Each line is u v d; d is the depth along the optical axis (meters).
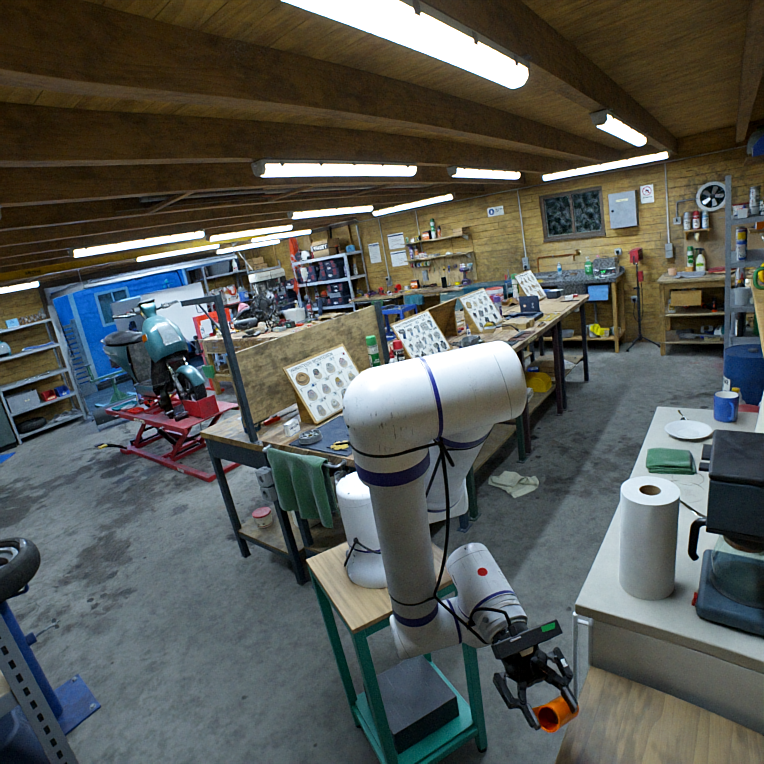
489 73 1.174
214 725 1.715
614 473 2.963
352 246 7.813
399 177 3.791
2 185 1.734
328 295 8.416
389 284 7.724
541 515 2.704
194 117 1.753
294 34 1.253
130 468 4.595
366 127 2.482
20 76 0.857
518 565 2.332
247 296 9.376
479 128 2.335
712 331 4.974
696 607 0.816
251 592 2.491
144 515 3.562
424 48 0.948
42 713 0.923
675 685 0.835
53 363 6.855
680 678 0.824
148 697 1.885
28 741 0.972
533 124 2.929
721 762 0.714
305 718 1.693
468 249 6.720
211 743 1.643
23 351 6.225
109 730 1.756
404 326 3.054
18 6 0.839
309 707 1.739
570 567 2.234
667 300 5.223
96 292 8.788
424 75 1.788
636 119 2.726
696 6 1.499
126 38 0.990
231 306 8.917
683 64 2.112
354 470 1.945
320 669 1.916
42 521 3.723
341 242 8.194
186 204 2.945
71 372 7.032
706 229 4.703
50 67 0.881
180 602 2.484
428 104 1.963
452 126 2.123
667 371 4.506
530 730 1.497
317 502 1.952
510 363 0.726
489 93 2.175
